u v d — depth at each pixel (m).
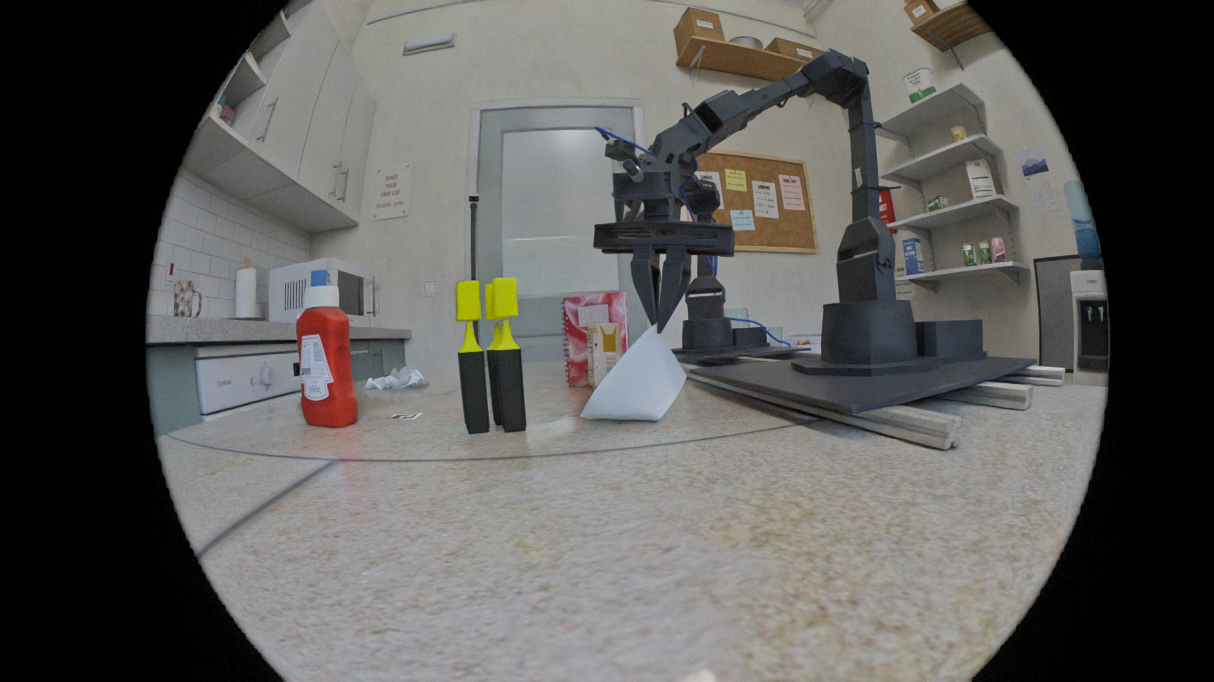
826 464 0.237
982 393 0.300
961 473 0.172
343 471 0.251
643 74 2.066
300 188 1.153
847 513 0.166
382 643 0.085
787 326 2.247
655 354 0.443
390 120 1.793
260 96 0.675
